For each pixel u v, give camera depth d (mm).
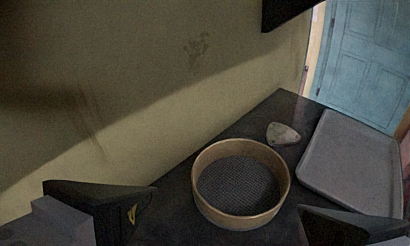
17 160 162
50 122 188
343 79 1534
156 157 369
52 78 172
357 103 1513
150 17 236
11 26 109
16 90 140
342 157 399
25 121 161
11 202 161
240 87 499
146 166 357
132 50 241
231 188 362
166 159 394
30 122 167
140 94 283
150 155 354
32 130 172
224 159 427
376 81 1269
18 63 132
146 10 226
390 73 1120
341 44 1386
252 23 419
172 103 342
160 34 262
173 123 366
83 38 182
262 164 408
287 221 293
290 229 279
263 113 578
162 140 362
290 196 335
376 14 985
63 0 142
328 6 1307
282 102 630
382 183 310
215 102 441
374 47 1145
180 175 399
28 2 112
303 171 381
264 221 284
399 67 1023
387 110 1271
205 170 404
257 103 626
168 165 408
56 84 179
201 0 284
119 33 215
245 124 536
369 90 1357
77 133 225
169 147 386
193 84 362
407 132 1219
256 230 287
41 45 146
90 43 192
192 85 361
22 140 163
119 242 59
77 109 213
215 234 288
